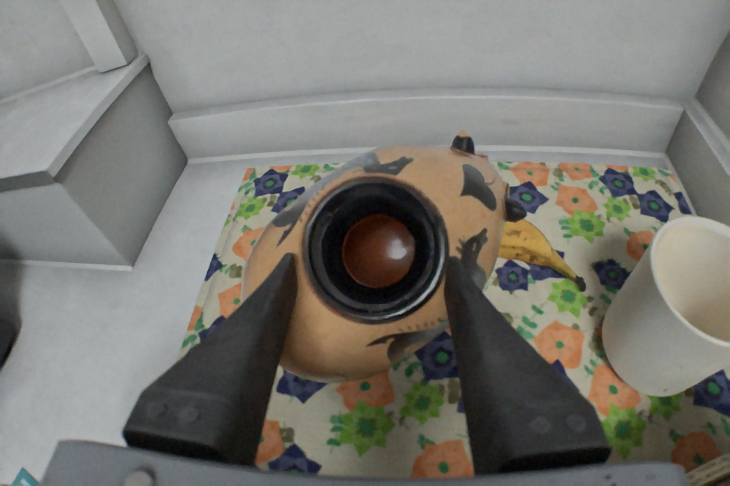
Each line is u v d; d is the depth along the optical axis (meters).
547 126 0.346
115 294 0.344
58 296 0.356
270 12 0.310
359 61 0.342
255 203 0.382
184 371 0.090
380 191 0.128
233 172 0.419
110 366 0.297
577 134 0.345
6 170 0.267
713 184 0.261
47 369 0.303
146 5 0.305
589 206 0.316
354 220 0.138
